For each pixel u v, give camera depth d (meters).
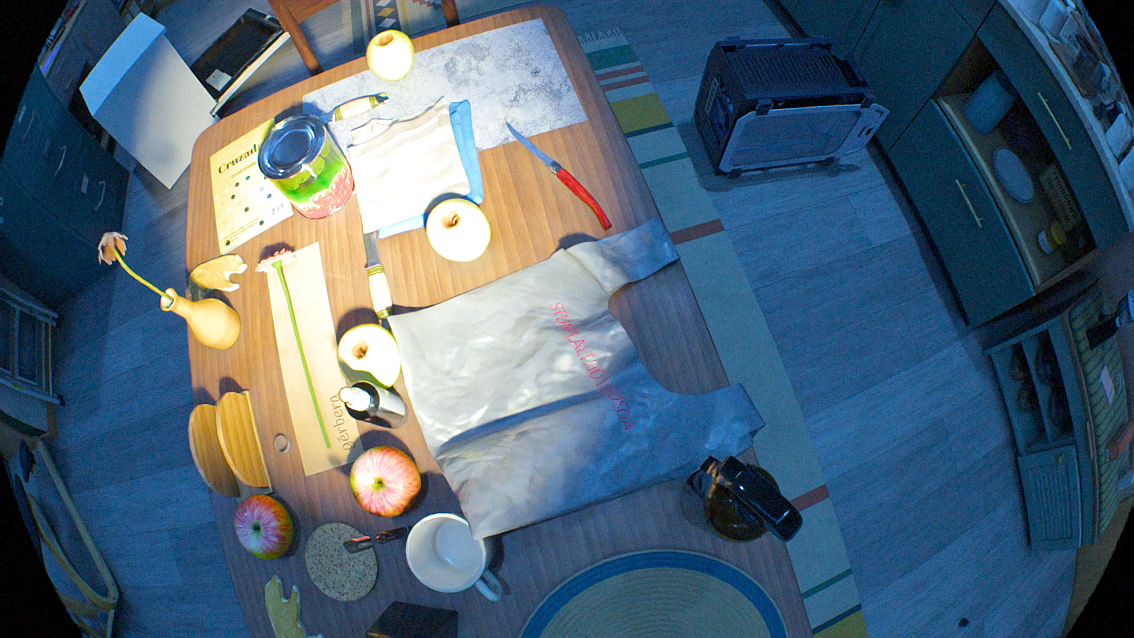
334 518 0.568
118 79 1.103
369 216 0.650
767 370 1.367
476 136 0.723
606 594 0.535
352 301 0.652
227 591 1.176
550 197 0.691
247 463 0.542
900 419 1.315
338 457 0.591
